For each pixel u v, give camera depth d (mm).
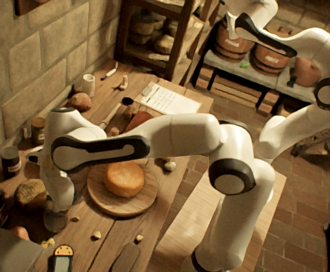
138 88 1792
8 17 976
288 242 2330
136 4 1755
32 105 1315
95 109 1591
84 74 1696
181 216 1432
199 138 754
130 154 771
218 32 3144
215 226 973
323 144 3268
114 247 1110
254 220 914
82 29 1473
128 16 1817
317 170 2962
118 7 1786
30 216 1124
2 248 811
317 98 1159
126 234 1154
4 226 1070
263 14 1185
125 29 1869
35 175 1247
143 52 1961
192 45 2647
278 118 1456
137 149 763
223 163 742
